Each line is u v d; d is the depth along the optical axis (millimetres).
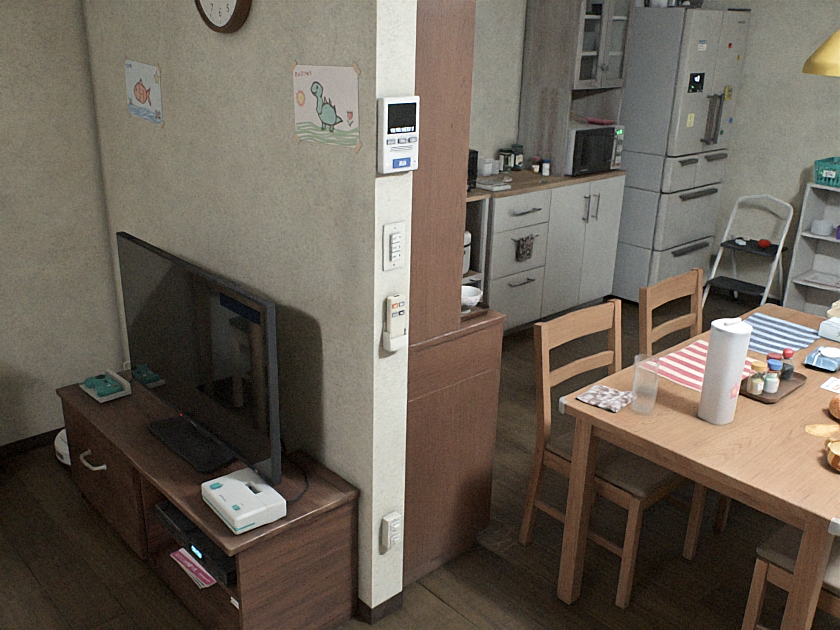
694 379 2425
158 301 2439
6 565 2584
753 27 4927
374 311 2026
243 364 2118
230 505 2064
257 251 2390
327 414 2303
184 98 2513
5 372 3105
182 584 2408
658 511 2984
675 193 4832
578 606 2483
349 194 1994
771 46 4873
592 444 2290
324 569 2259
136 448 2431
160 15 2509
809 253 4882
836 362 2495
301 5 1967
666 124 4677
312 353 2289
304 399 2380
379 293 2021
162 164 2733
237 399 2190
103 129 3039
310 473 2327
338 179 2014
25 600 2434
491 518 2910
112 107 2933
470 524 2682
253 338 2045
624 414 2196
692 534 2681
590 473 2331
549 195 4422
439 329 2294
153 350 2555
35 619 2360
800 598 1894
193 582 2418
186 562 2477
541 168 4699
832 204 4803
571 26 4332
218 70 2325
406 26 1841
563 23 4365
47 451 3259
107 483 2629
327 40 1923
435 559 2617
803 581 1879
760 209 5148
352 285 2071
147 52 2630
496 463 3275
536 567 2655
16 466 3144
